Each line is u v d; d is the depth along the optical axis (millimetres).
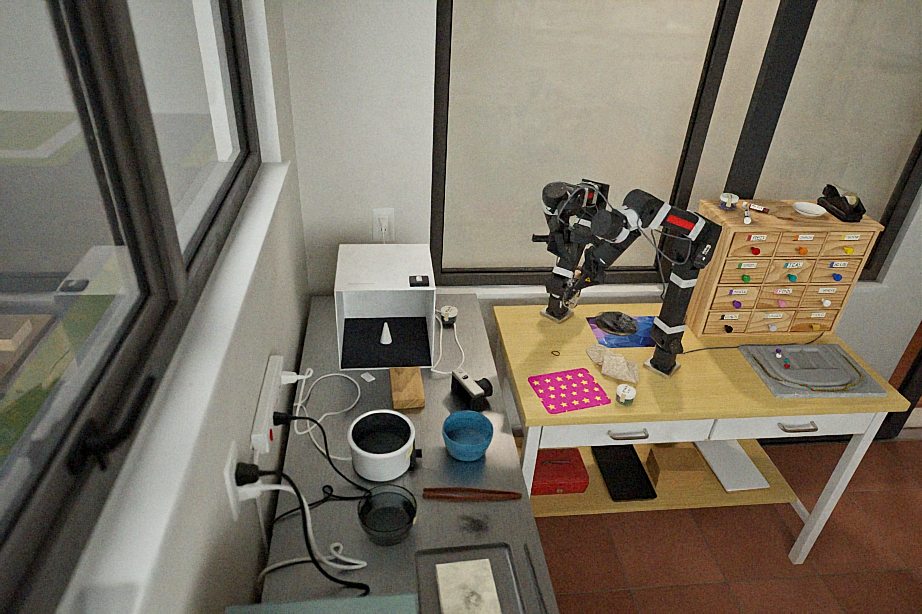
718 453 2256
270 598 1097
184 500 756
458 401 1565
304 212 1908
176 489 670
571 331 1927
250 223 1234
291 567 1150
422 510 1274
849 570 2124
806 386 1723
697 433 1724
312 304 1913
